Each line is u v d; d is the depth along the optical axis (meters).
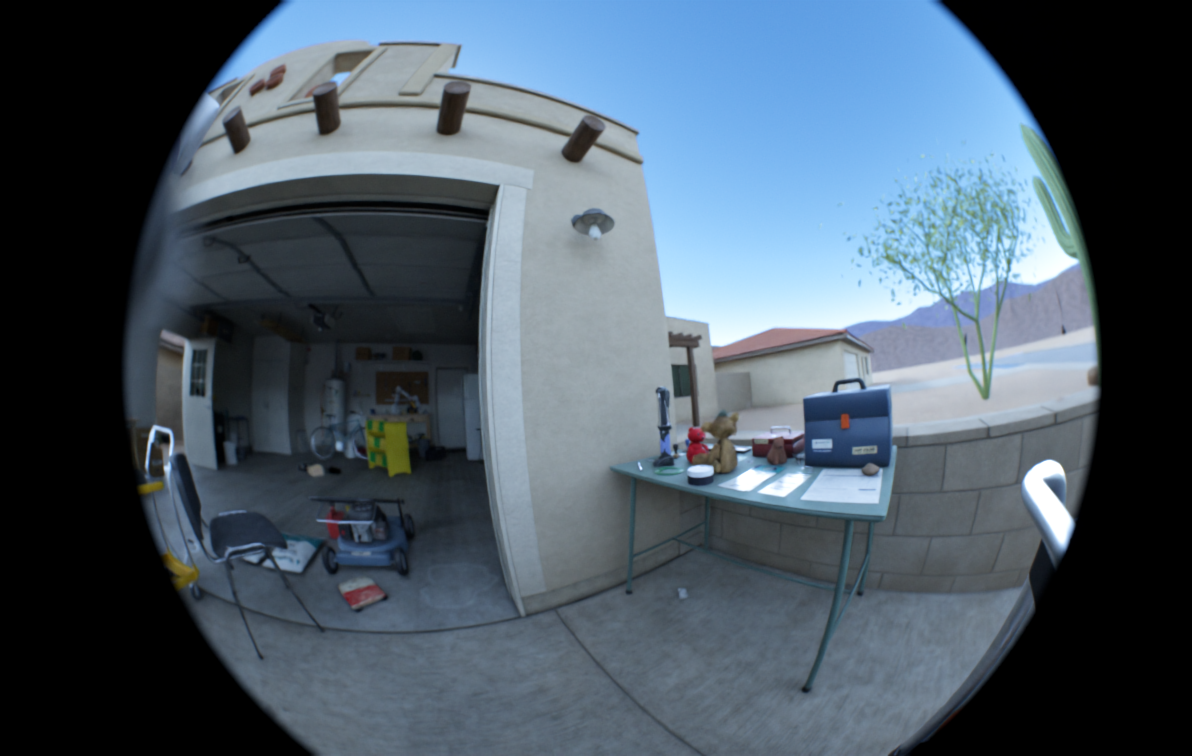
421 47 0.856
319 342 4.285
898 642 0.257
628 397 1.431
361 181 0.820
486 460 1.150
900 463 0.684
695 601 0.999
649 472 1.089
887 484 0.455
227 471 1.079
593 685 0.540
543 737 0.285
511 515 1.025
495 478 1.015
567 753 0.230
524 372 1.163
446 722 0.246
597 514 1.240
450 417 6.230
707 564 1.314
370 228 1.273
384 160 0.842
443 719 0.254
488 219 1.334
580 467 1.235
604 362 1.384
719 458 0.947
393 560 1.114
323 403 4.292
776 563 1.113
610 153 1.655
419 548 1.425
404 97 0.833
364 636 0.477
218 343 1.454
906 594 0.445
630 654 0.702
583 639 0.801
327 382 4.068
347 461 3.601
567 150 1.381
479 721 0.297
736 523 1.382
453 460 4.699
